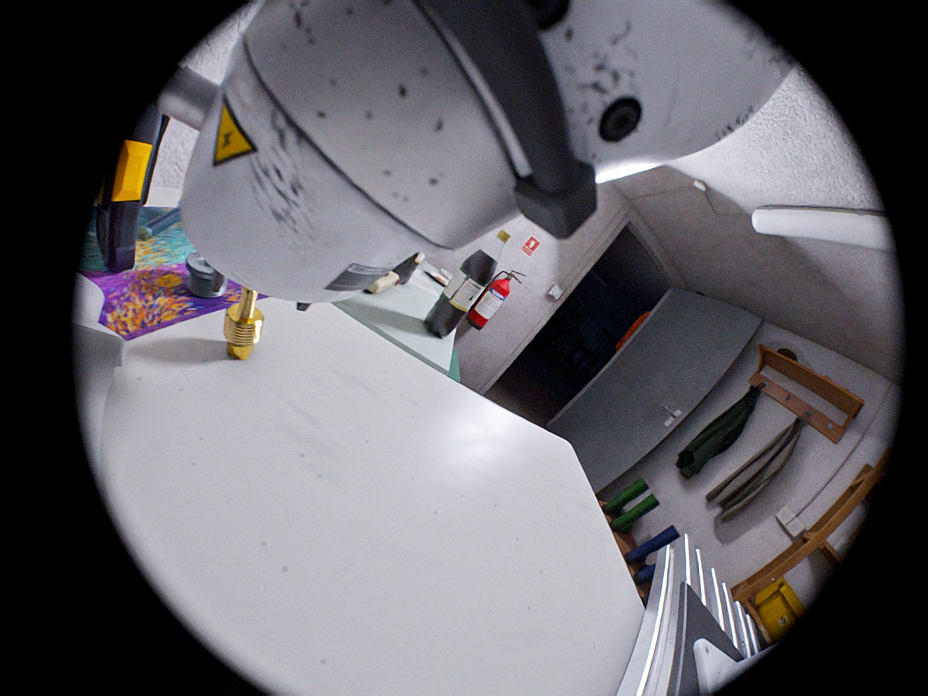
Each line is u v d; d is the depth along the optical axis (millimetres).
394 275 622
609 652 56
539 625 65
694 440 1171
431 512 97
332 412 107
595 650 57
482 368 1945
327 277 54
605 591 98
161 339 50
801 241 484
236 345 77
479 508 117
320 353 132
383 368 167
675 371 1438
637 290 2985
